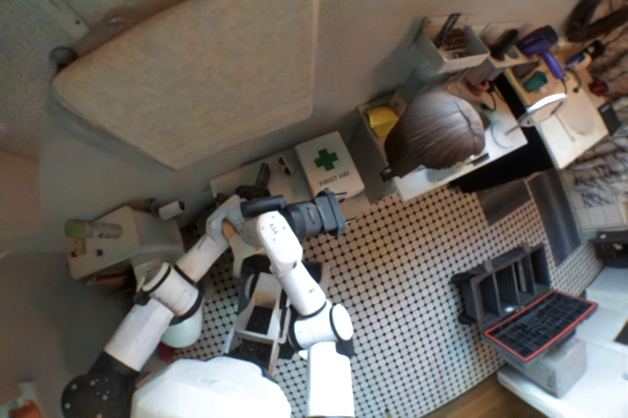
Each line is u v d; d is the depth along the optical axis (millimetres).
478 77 659
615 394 509
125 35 202
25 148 302
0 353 407
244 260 1276
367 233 1511
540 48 502
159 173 699
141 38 210
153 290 401
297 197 924
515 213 1529
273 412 286
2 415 307
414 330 1391
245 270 1266
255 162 950
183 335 995
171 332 995
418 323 1399
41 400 422
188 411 247
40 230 318
